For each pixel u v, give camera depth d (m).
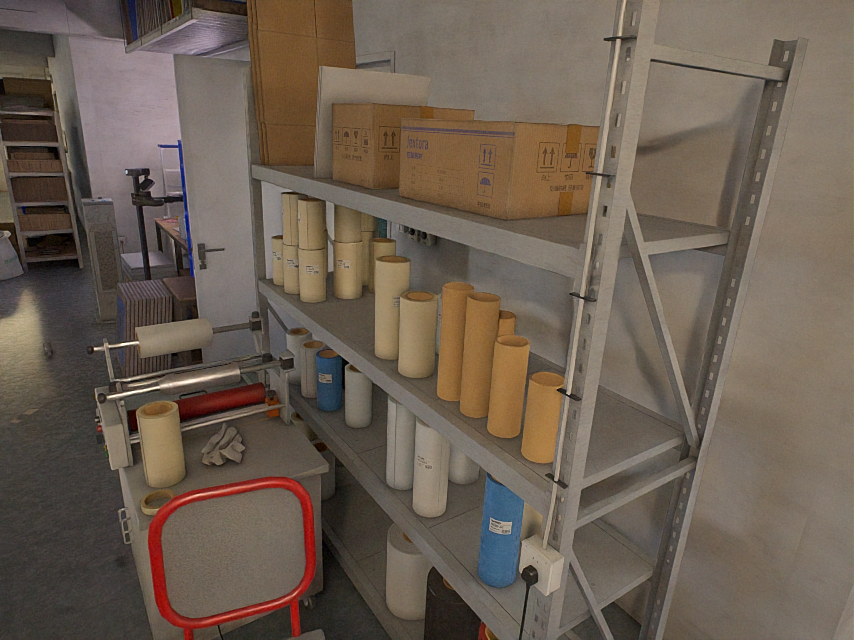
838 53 1.415
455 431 1.470
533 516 1.644
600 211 0.981
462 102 2.658
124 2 5.887
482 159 1.339
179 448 1.786
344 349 1.982
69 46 6.054
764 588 1.788
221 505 1.475
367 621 2.190
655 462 2.060
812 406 1.590
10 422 3.449
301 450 2.014
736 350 1.747
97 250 4.919
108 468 3.051
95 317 5.253
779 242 1.597
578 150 1.378
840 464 1.553
